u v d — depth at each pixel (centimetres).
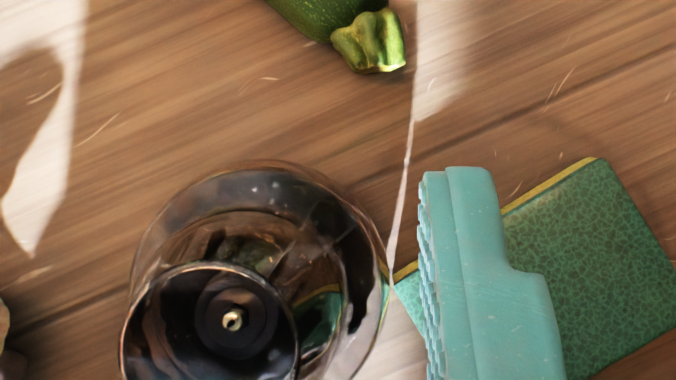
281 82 32.6
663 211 32.4
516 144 32.5
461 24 32.8
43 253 32.3
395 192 32.4
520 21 32.8
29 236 32.3
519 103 32.6
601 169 30.2
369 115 32.6
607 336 29.9
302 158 32.5
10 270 32.2
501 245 13.0
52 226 32.3
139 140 32.5
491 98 32.6
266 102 32.6
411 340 32.1
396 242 32.3
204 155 32.5
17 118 32.5
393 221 32.4
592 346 29.8
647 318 29.9
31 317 32.1
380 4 30.1
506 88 32.6
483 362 11.0
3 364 30.6
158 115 32.5
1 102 32.5
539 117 32.6
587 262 30.0
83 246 32.3
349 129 32.5
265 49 32.7
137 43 32.7
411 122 32.6
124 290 32.2
